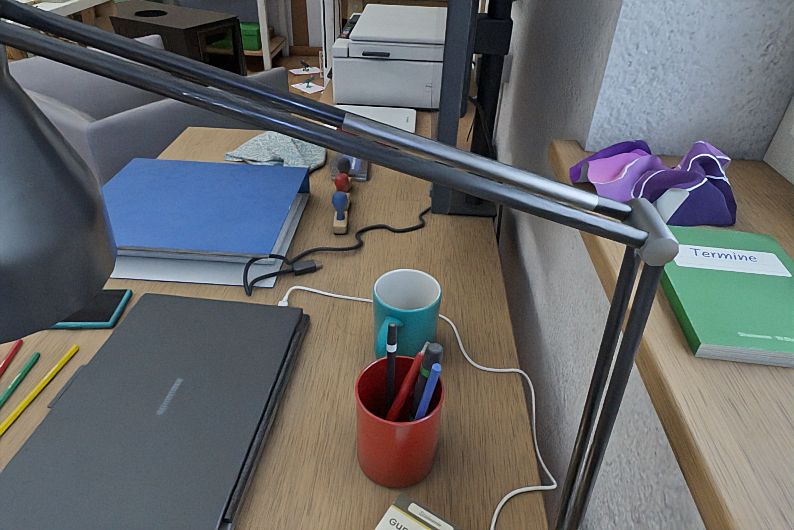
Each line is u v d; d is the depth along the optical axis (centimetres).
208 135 119.2
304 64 410.8
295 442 54.7
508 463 53.5
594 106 58.1
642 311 23.6
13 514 45.3
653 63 54.7
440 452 54.3
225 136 119.1
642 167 51.4
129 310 70.4
